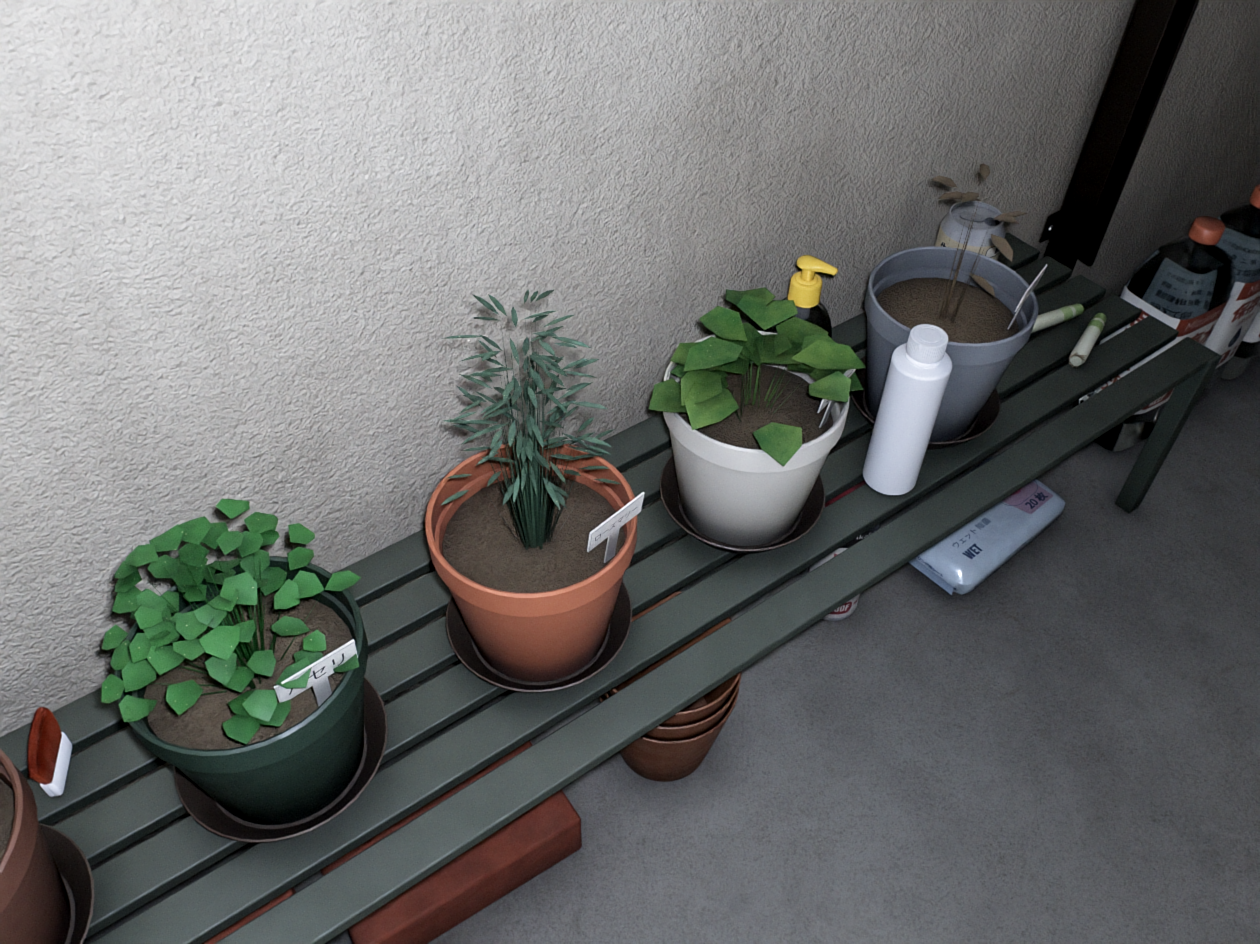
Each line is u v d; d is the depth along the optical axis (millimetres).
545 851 912
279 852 703
